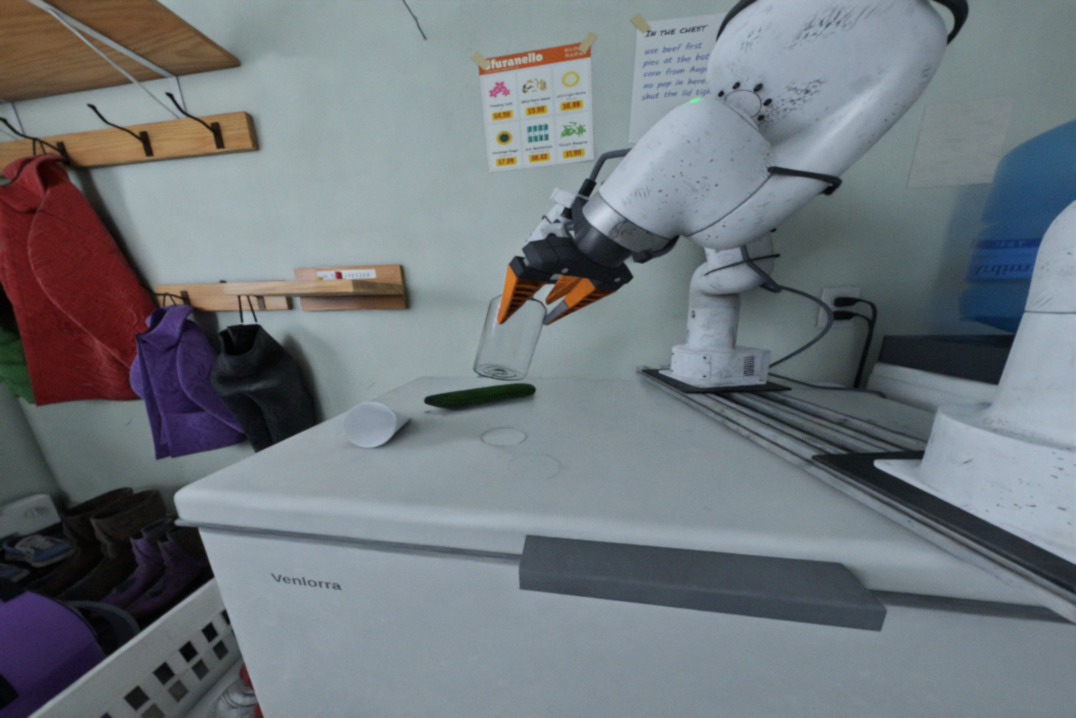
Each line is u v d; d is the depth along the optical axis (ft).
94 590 2.899
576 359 2.661
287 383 2.815
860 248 2.176
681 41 2.039
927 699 0.778
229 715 1.908
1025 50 1.823
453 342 2.785
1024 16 1.791
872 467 0.871
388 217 2.597
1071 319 0.587
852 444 1.061
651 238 0.759
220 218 2.817
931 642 0.739
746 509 0.844
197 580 3.128
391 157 2.477
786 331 2.372
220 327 3.103
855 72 0.549
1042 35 1.799
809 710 0.839
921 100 1.942
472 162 2.401
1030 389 0.640
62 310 2.686
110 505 3.210
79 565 3.101
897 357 1.999
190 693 2.120
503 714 1.021
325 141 2.521
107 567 3.039
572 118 2.233
